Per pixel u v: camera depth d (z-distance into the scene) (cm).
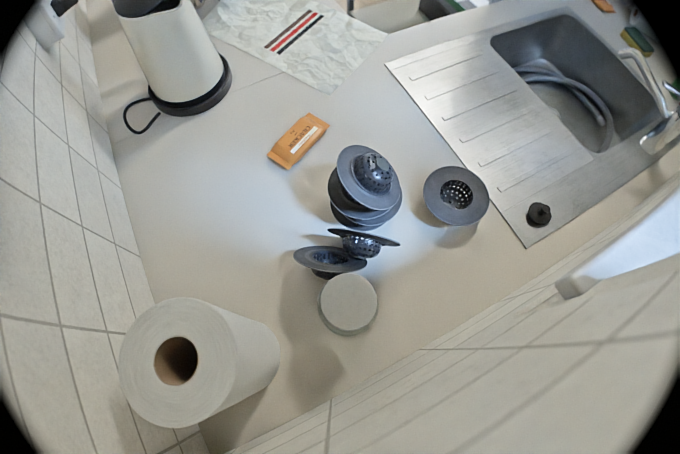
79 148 48.2
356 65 69.3
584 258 39.9
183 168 60.4
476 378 20.2
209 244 54.9
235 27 74.5
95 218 44.5
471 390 18.5
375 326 50.0
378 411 25.5
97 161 53.1
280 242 55.0
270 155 59.8
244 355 29.1
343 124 63.7
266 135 62.9
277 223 56.2
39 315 26.1
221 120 64.3
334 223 56.2
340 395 45.1
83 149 49.5
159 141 62.7
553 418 10.5
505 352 22.0
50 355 25.2
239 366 27.5
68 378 26.0
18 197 29.6
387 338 49.3
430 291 51.8
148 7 46.0
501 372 18.5
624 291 18.3
